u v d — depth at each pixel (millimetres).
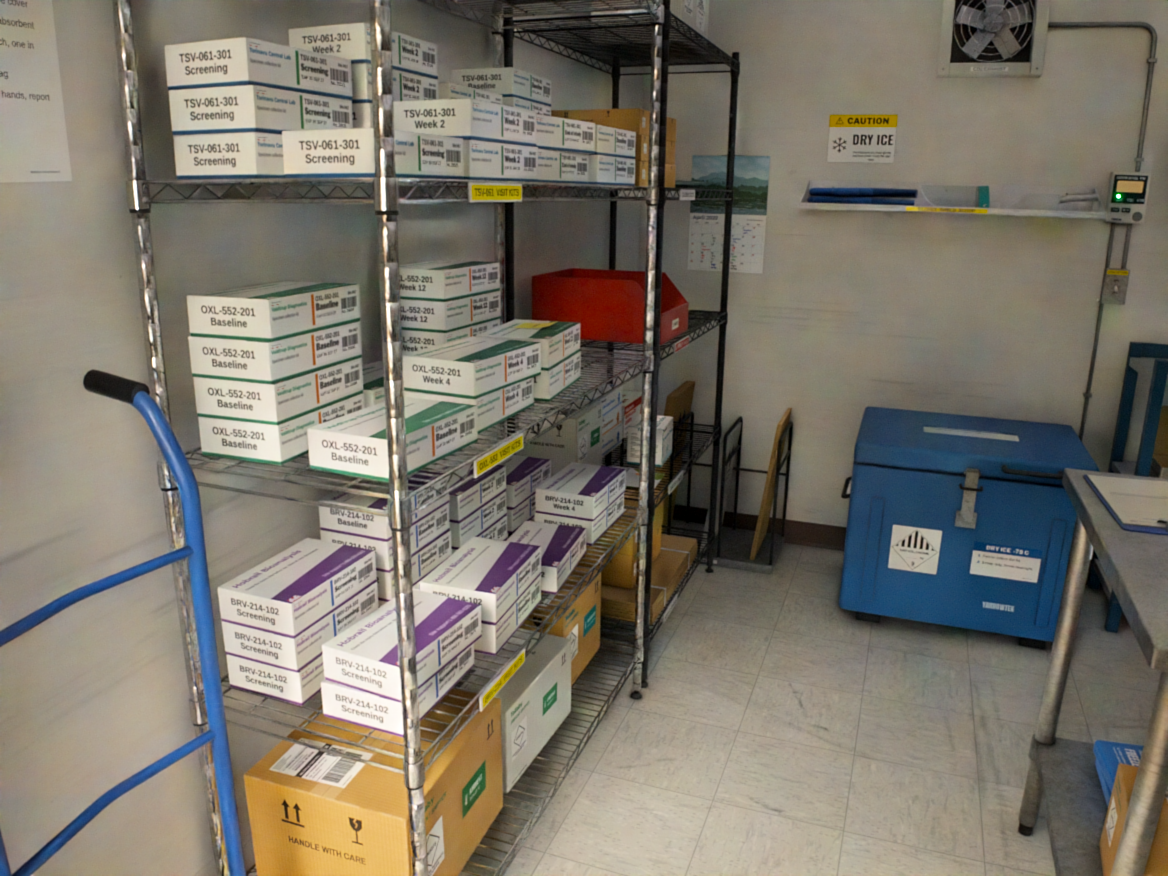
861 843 1915
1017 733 2314
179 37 1278
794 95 3187
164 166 1283
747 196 3333
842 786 2108
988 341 3157
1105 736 2293
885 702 2466
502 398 1555
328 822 1439
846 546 2871
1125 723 2350
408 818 1312
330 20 1601
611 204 3106
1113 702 2453
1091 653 2728
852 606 2905
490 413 1517
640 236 3524
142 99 1230
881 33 3031
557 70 2598
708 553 3304
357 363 1470
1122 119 2832
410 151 1183
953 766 2180
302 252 1606
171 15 1258
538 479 2267
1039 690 2521
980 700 2473
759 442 3559
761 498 3614
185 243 1340
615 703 2457
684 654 2726
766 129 3251
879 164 3142
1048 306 3057
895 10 2997
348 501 1639
